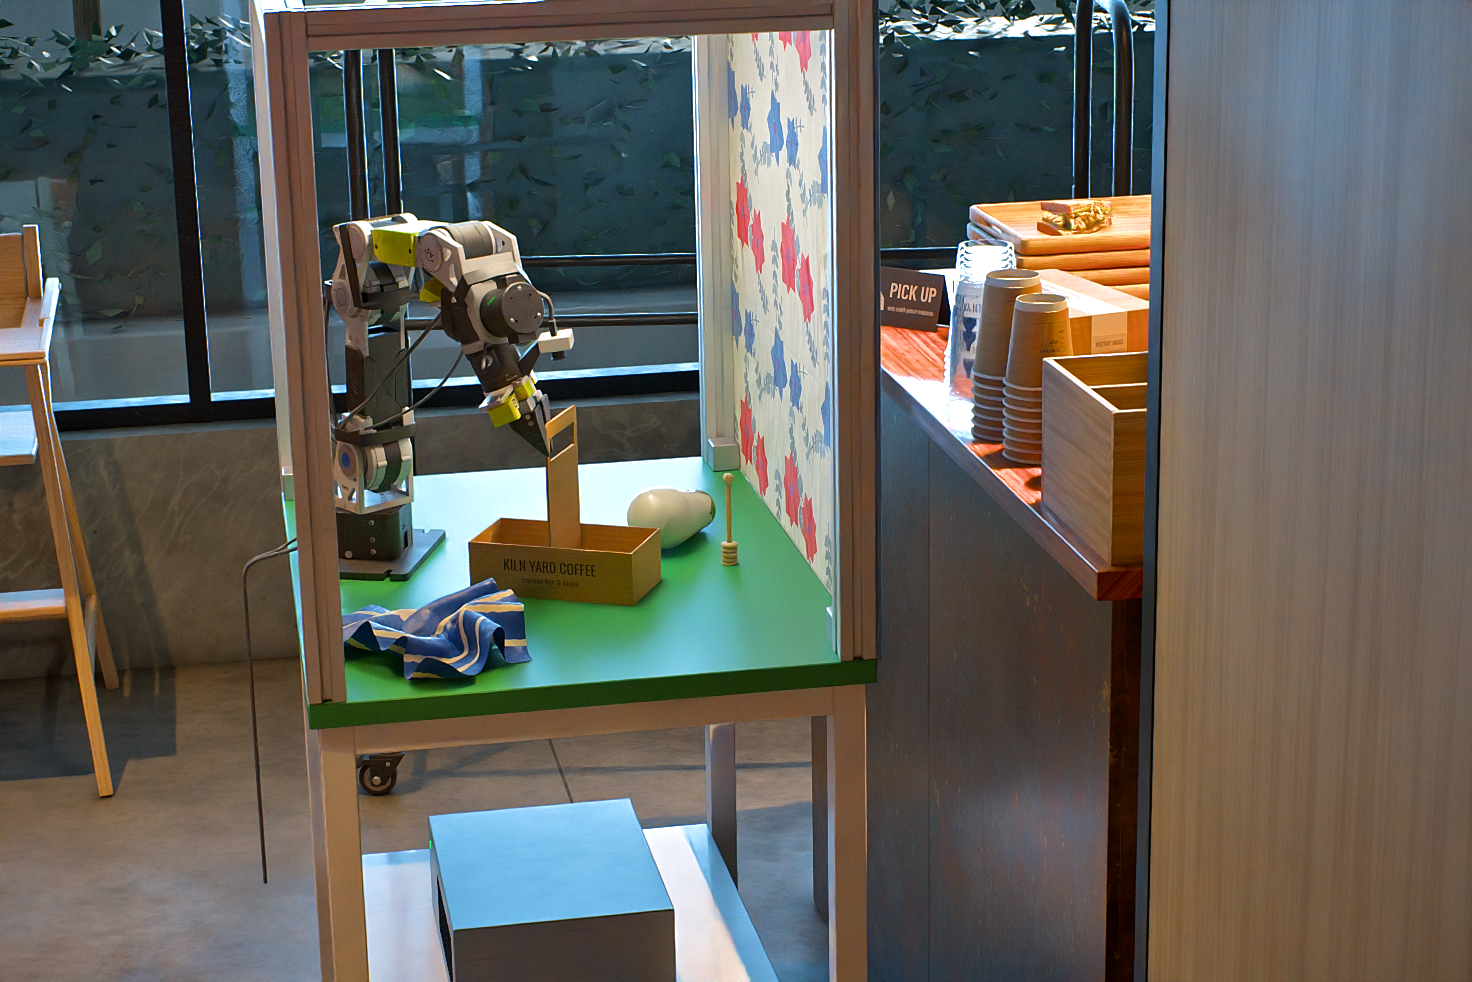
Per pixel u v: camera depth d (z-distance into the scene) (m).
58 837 4.524
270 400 5.276
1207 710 2.445
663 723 2.992
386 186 4.873
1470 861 1.938
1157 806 2.599
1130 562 2.676
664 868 3.792
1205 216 2.364
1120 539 2.667
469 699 2.934
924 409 3.266
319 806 3.788
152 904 4.268
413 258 3.151
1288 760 2.263
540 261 4.914
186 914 4.231
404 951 3.559
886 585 3.608
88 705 4.659
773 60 3.331
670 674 2.973
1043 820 2.969
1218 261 2.341
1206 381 2.389
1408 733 2.026
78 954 4.104
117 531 5.219
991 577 3.105
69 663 5.269
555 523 3.215
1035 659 2.956
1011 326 3.083
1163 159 2.451
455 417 5.282
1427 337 1.947
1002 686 3.092
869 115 2.845
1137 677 2.710
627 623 3.136
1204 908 2.490
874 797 3.765
